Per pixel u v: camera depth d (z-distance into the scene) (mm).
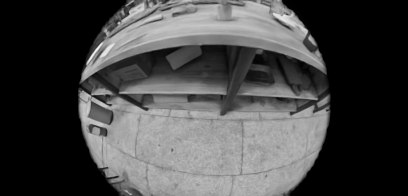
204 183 738
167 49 740
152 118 1037
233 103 884
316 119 795
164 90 577
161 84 597
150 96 989
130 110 1103
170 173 793
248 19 210
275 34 176
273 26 199
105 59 218
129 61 513
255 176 709
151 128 992
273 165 722
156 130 980
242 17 216
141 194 643
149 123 1016
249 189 654
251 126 919
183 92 559
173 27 207
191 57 592
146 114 1066
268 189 603
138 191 659
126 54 217
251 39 175
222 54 656
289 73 521
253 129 905
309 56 147
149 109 1084
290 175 604
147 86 604
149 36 205
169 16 261
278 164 713
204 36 184
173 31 196
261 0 879
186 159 848
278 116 922
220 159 826
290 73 520
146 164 830
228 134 914
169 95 835
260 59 620
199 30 185
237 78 366
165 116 1039
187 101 857
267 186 626
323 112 792
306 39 142
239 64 291
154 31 215
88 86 648
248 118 954
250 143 855
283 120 895
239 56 260
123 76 590
